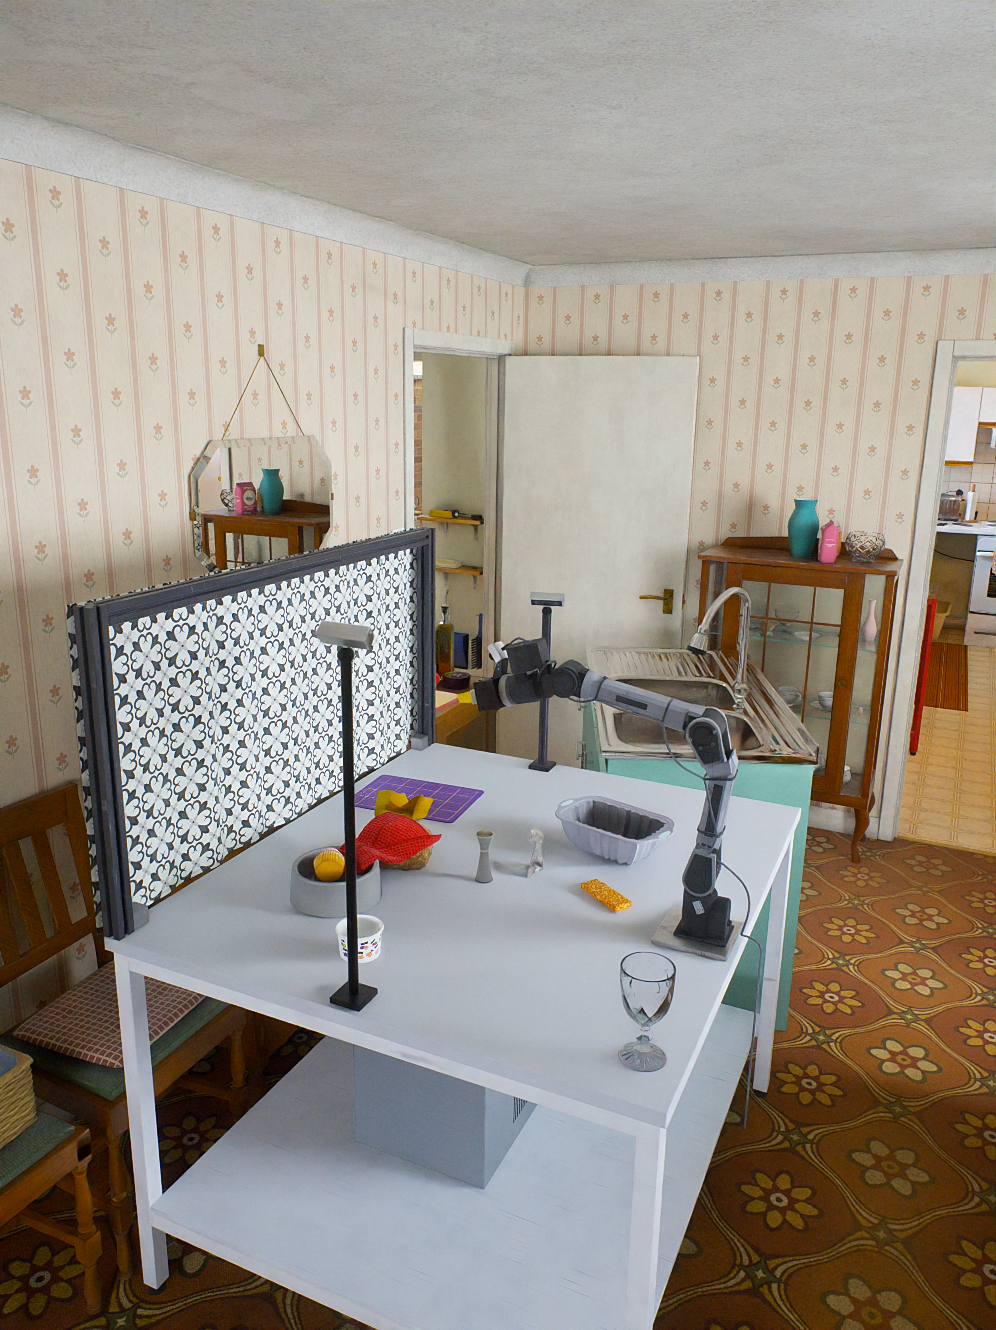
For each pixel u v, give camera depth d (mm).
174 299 2584
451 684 3470
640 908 2025
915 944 3496
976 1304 2107
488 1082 1587
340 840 2307
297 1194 2067
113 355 2427
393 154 2359
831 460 4076
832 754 4014
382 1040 1662
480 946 1876
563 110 1968
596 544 4398
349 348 3313
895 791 4249
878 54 1618
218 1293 2101
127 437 2498
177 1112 2624
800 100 1875
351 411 3368
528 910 2009
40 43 1635
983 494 8021
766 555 4048
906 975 3307
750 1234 2273
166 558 2672
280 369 3004
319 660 2455
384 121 2072
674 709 1817
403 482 3732
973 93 1814
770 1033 2662
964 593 8248
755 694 3343
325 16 1495
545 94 1865
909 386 3894
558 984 1759
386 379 3540
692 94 1849
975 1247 2249
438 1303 1826
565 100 1901
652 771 2817
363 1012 1671
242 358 2846
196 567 2781
